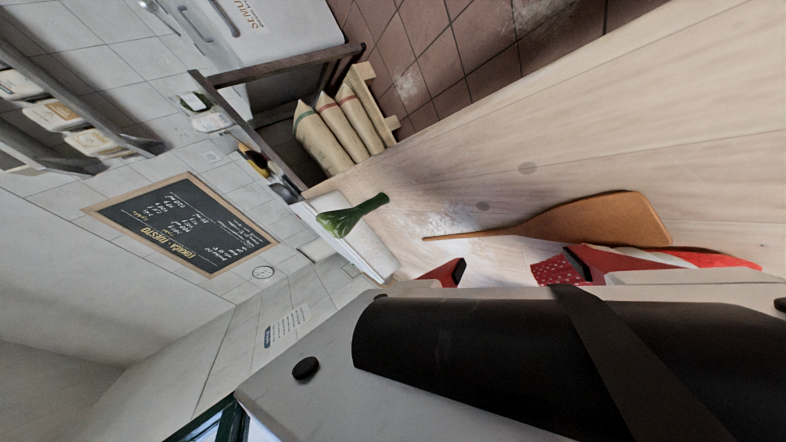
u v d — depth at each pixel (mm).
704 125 73
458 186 185
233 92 1182
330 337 57
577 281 109
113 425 930
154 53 1081
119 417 964
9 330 1115
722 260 90
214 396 829
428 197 233
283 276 1774
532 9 563
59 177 1048
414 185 234
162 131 1177
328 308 1062
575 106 92
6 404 960
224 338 1237
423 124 1124
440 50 793
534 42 607
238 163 1392
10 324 1110
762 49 57
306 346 55
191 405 837
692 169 82
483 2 617
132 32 1028
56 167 917
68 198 1082
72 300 1198
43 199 1044
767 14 53
